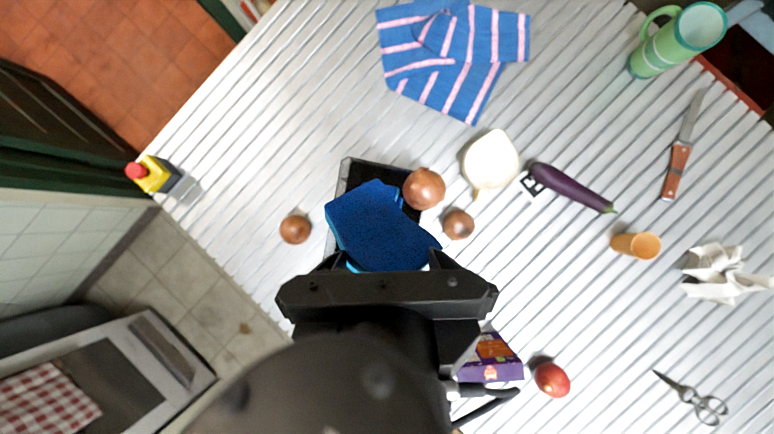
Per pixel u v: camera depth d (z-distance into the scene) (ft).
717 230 1.801
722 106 1.789
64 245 3.670
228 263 2.073
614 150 1.838
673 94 1.808
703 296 1.750
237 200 2.020
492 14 1.827
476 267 1.910
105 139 4.223
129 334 3.871
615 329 1.853
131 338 3.850
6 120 3.052
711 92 1.792
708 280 1.689
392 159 1.939
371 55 1.939
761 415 1.799
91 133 4.086
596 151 1.845
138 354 3.759
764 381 1.795
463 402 1.968
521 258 1.888
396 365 0.172
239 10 3.050
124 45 4.573
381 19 1.918
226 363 4.530
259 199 2.009
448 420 0.340
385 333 0.395
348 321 0.448
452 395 0.405
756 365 1.797
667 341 1.832
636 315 1.843
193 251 4.541
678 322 1.836
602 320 1.858
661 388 1.838
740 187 1.788
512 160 1.763
